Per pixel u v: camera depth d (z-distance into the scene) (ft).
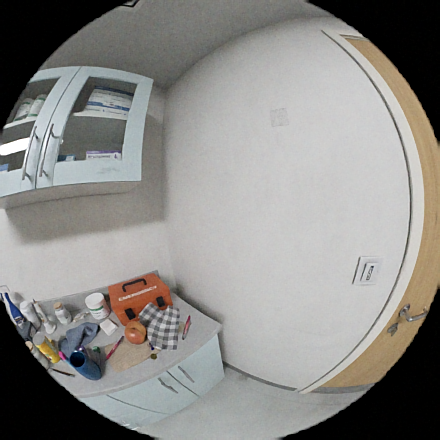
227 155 1.408
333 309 0.752
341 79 0.374
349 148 0.611
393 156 0.301
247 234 1.371
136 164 1.280
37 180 0.367
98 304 1.045
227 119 1.327
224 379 1.562
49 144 0.399
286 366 1.000
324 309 0.820
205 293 1.991
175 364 0.710
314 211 0.913
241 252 1.444
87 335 0.591
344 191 0.717
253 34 0.629
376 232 0.526
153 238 2.345
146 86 1.137
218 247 1.663
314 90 0.632
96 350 0.448
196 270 2.048
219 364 1.371
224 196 1.508
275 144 1.045
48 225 0.815
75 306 0.915
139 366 0.534
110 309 1.277
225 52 1.057
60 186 0.639
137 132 1.226
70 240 1.135
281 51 0.601
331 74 0.417
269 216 1.192
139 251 2.108
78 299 1.009
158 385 0.503
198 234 1.888
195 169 1.775
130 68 1.128
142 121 1.245
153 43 0.705
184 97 1.802
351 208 0.689
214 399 0.892
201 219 1.807
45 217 0.769
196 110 1.638
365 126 0.433
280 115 0.940
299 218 1.007
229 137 1.353
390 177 0.375
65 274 0.961
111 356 0.503
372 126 0.378
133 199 2.042
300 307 1.003
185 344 0.966
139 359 0.620
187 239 2.086
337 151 0.694
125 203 1.927
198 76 1.515
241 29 0.593
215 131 1.467
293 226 1.050
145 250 2.202
